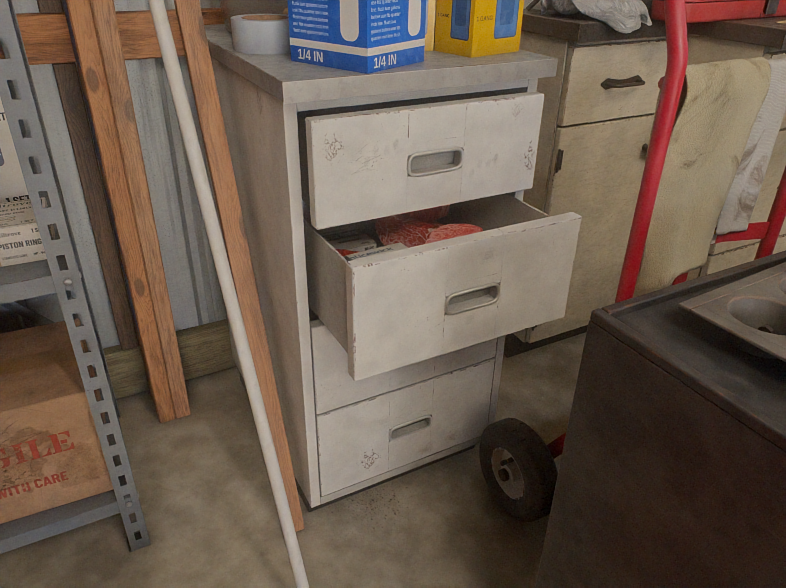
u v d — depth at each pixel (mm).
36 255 974
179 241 1568
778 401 502
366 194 936
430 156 988
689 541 558
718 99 899
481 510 1349
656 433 564
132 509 1200
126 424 1565
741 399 490
